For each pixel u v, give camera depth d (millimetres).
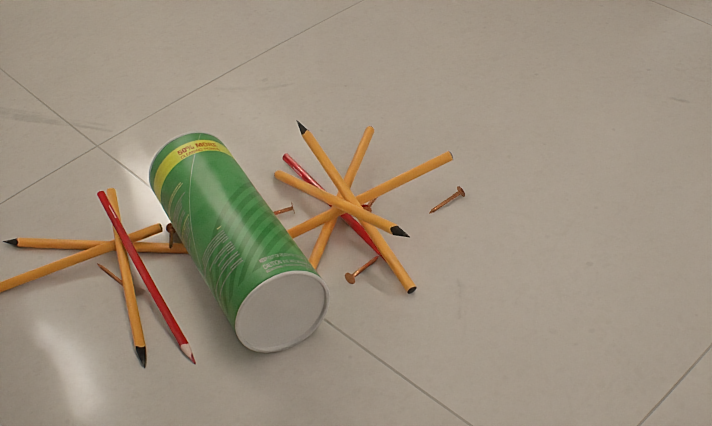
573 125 810
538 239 707
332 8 997
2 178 823
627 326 634
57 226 765
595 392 595
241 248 628
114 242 723
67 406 620
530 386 604
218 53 948
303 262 627
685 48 891
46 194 799
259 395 618
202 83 908
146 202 779
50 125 880
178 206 685
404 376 621
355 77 892
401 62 905
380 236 696
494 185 758
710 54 880
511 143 797
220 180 682
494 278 681
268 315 624
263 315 622
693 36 907
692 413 573
